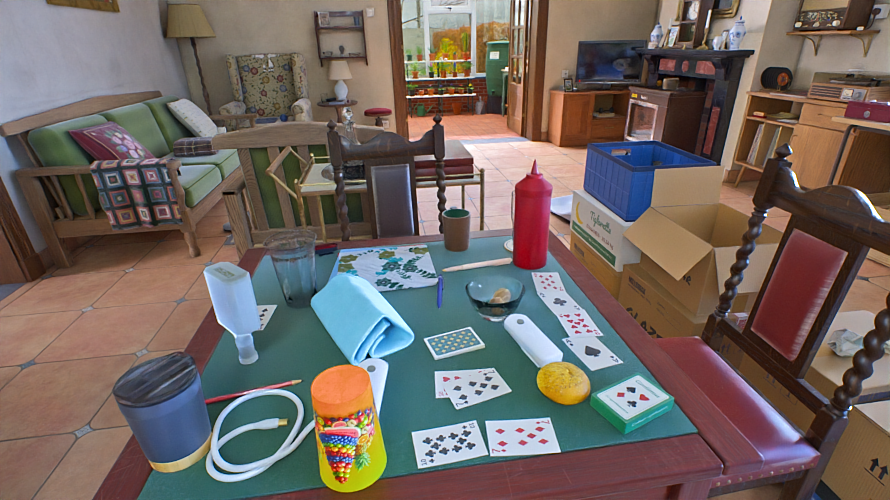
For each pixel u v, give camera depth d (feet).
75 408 5.542
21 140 8.352
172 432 1.744
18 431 5.227
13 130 8.162
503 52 24.820
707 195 5.954
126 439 5.085
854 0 10.012
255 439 1.969
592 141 18.335
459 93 25.952
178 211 8.915
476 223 10.837
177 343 6.712
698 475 1.797
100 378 6.037
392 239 3.929
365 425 1.663
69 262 9.150
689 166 5.963
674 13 15.022
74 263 9.305
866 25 10.293
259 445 1.939
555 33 17.741
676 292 5.446
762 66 12.019
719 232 6.048
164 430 1.723
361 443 1.670
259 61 16.020
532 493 1.709
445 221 3.581
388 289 3.110
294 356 2.487
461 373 2.328
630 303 6.241
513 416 2.057
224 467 1.803
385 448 1.910
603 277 6.817
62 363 6.343
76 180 8.735
